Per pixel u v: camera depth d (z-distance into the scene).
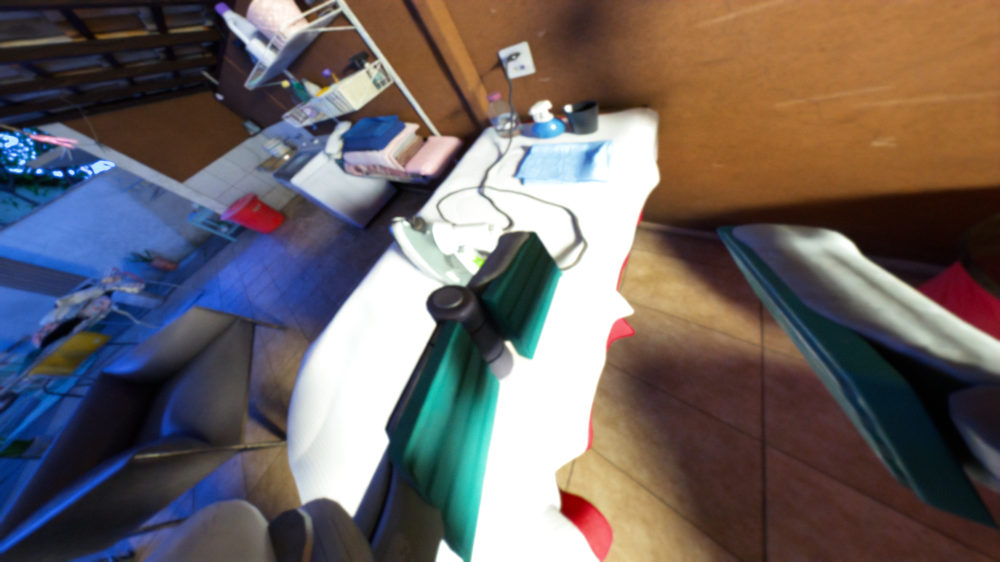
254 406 1.341
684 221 0.917
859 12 0.376
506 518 0.260
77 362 1.395
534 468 0.277
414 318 0.486
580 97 0.708
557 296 0.387
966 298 0.416
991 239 0.378
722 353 0.712
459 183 0.748
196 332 1.304
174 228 4.071
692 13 0.462
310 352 0.542
